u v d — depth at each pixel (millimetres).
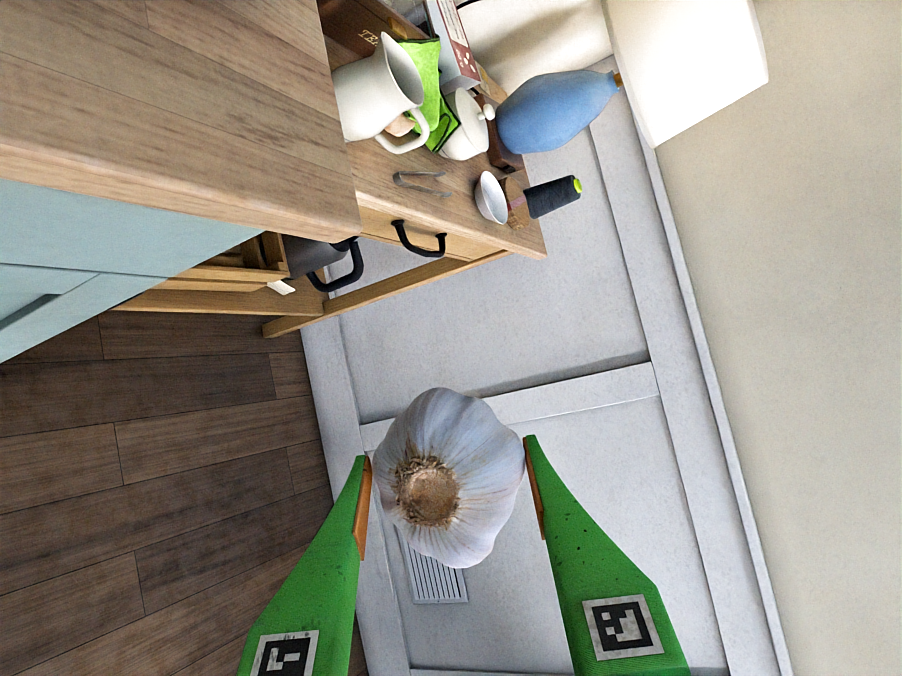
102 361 1104
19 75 216
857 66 971
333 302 1359
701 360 1073
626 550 1175
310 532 1452
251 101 327
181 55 289
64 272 411
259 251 1164
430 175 769
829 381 999
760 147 1048
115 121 247
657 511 1144
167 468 1165
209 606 1168
